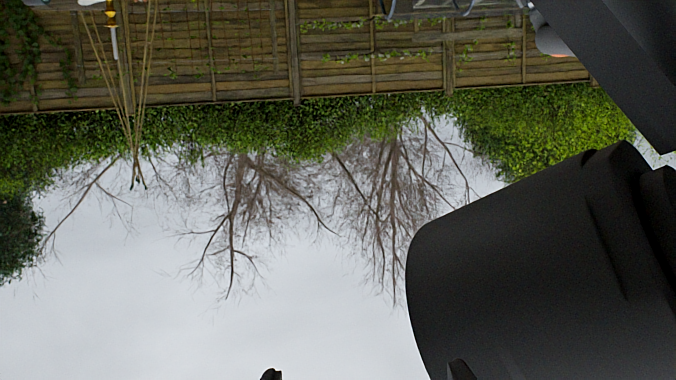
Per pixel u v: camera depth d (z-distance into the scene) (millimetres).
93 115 8219
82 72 7187
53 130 8397
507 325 132
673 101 117
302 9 7661
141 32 7429
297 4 7619
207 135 8701
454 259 144
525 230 135
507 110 9314
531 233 134
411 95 8638
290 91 7764
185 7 7227
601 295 122
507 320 132
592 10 117
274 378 111
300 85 7771
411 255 155
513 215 140
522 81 8205
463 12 4440
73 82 7349
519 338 130
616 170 133
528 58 8178
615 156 138
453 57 8009
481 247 140
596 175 131
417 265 151
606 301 121
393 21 7690
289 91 7783
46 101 7388
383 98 8579
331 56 7689
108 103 7493
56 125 8276
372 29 7800
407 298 148
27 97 7357
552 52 2209
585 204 129
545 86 8960
